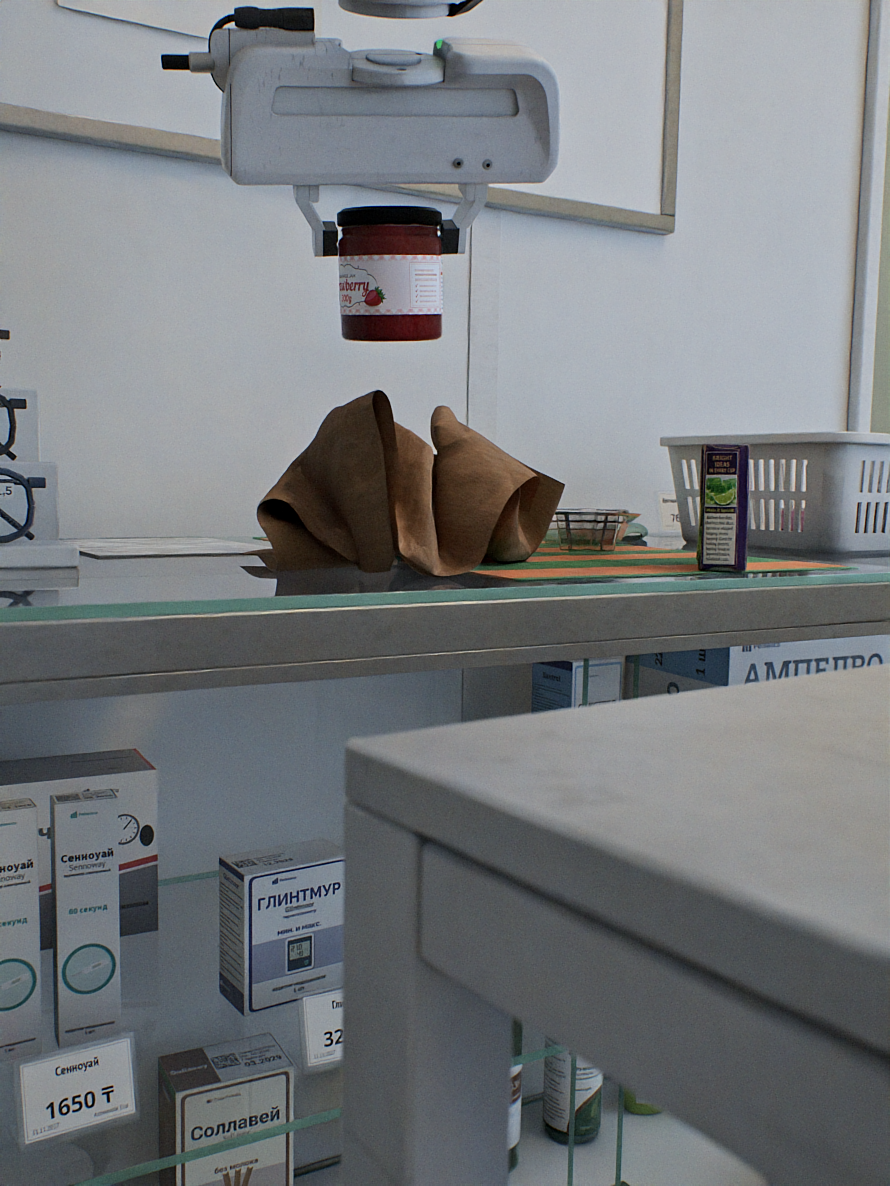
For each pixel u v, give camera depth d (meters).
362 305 0.684
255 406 0.942
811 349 1.256
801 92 1.210
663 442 0.948
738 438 0.874
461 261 1.025
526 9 1.020
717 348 1.187
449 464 0.610
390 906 0.273
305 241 0.949
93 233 0.864
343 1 0.611
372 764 0.277
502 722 0.312
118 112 0.854
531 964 0.233
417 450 0.593
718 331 1.186
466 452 0.610
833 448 0.812
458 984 0.276
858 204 1.270
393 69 0.622
